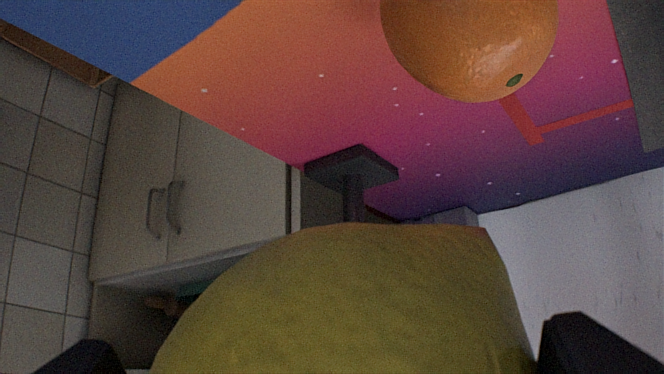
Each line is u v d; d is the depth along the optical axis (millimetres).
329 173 422
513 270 521
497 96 206
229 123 366
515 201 525
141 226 1063
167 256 981
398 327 51
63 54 1185
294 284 57
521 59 183
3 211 1004
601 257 465
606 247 466
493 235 544
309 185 871
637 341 420
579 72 308
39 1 239
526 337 64
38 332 1007
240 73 310
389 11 199
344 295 54
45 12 247
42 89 1148
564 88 326
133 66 298
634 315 429
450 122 370
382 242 62
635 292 434
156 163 1101
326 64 303
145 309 1237
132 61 293
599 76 311
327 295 54
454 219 535
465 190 494
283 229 826
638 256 440
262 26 270
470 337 53
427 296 54
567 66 303
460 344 51
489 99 206
